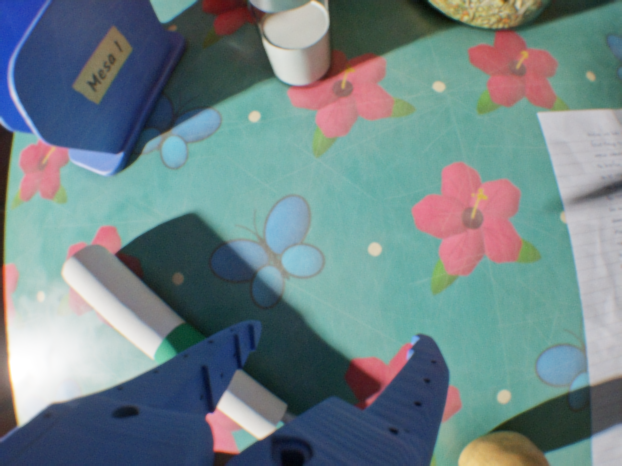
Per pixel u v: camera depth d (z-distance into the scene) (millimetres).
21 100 112
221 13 207
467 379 159
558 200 168
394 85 187
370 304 169
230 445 163
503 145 176
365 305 169
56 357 179
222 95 196
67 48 124
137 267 183
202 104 196
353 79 190
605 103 174
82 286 150
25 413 175
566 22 185
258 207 182
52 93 127
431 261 170
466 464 130
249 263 178
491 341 160
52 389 176
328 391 164
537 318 160
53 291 186
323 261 175
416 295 168
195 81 199
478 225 170
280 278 175
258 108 192
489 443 132
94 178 196
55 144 140
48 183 199
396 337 165
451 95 183
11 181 204
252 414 141
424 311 166
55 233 193
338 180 181
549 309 160
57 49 119
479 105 181
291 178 183
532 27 186
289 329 171
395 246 173
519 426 152
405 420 51
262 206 182
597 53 180
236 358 91
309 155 184
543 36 185
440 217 173
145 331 147
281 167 185
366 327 167
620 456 141
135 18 155
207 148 191
